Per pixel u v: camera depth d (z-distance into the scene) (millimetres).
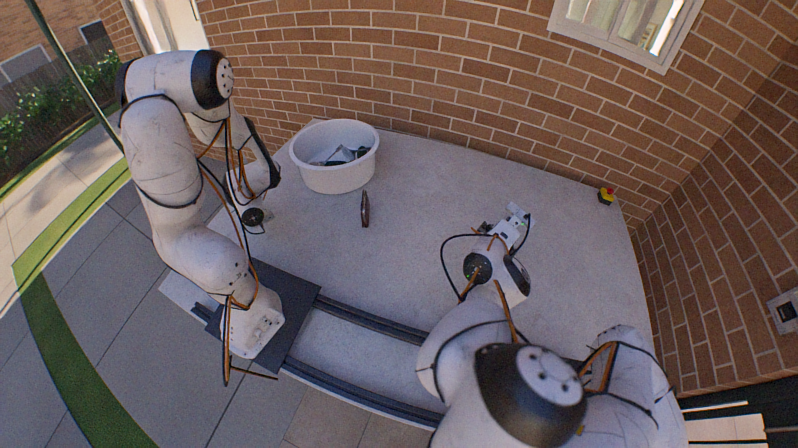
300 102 1572
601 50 777
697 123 748
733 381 436
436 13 933
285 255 864
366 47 1160
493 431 159
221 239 405
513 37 899
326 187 1017
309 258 862
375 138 1054
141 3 1200
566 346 679
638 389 221
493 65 1027
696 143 806
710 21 471
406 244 917
